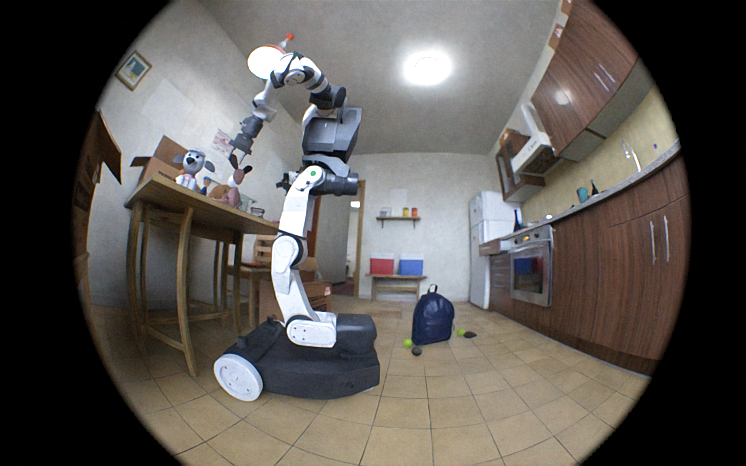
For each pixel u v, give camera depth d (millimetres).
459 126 2699
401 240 3316
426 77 1836
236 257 1062
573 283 724
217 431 159
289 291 720
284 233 739
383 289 3004
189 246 970
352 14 1027
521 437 204
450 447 271
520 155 1538
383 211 3332
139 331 240
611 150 591
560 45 486
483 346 1059
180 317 395
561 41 445
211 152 1295
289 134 2621
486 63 1439
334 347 783
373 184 3610
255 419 305
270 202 2358
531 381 502
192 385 290
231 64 1134
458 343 1181
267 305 1162
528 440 174
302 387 496
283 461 168
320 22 1080
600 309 448
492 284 2028
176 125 801
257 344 579
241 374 416
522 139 1790
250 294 1198
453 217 3262
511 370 663
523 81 1493
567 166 1214
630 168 426
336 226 4866
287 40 1175
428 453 260
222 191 737
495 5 647
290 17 931
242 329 1046
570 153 984
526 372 594
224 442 132
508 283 1628
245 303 1740
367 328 744
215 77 1017
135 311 257
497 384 577
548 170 1509
